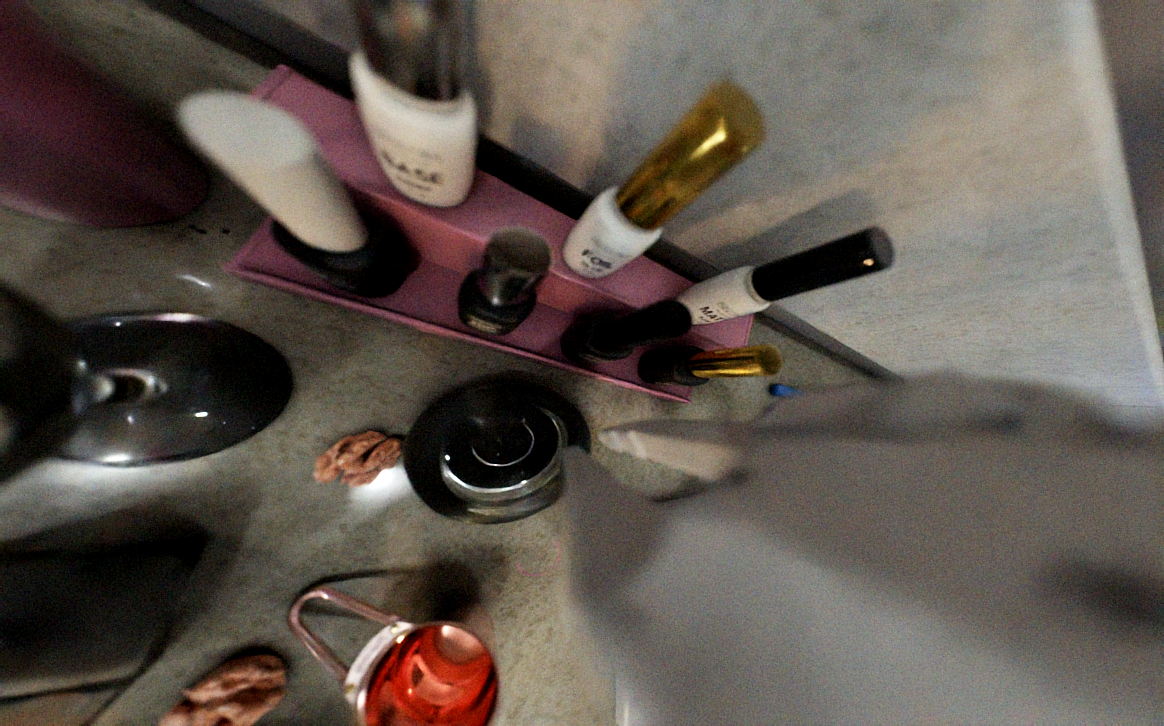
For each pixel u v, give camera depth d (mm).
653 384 184
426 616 132
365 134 97
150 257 105
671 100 80
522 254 75
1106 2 70
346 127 95
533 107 91
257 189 61
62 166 78
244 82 120
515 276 76
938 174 84
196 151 112
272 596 111
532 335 153
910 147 79
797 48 65
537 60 78
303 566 115
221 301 112
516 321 115
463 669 123
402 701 107
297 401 119
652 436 81
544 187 172
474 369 150
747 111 62
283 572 113
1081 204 83
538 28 71
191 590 102
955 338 170
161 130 94
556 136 99
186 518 103
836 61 65
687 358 151
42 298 94
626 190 84
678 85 77
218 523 106
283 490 115
